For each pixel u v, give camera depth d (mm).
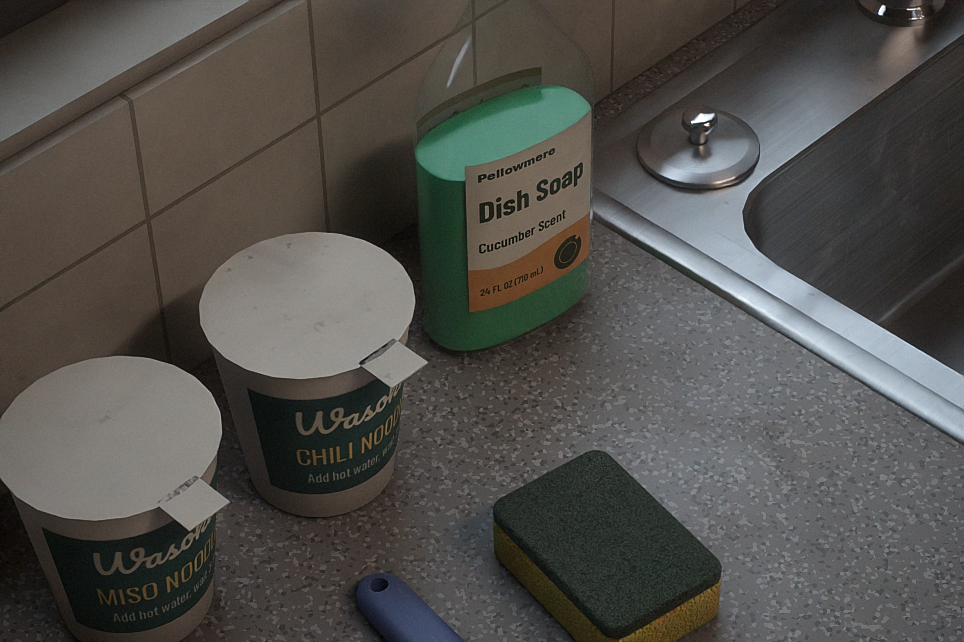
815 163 1325
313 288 1083
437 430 1165
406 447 1157
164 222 1125
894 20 1394
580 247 1194
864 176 1372
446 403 1178
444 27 1211
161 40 1084
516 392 1183
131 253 1119
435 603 1084
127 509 986
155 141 1093
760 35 1390
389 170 1236
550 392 1183
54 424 1023
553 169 1142
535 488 1092
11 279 1067
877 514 1119
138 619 1042
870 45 1384
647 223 1270
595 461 1104
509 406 1176
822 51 1380
